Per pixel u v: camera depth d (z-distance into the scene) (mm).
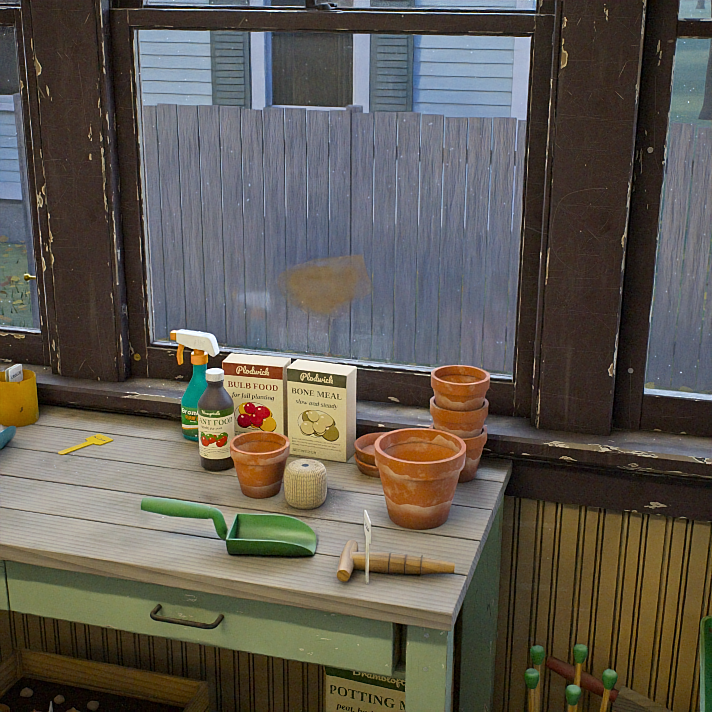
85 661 2468
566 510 2234
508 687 2397
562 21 1958
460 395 2026
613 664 2310
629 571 2237
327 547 1861
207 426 2115
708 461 2064
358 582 1753
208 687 2622
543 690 2376
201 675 2620
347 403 2150
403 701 2173
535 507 2251
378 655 1763
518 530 2281
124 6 2266
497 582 2245
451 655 1763
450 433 1976
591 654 2317
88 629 2671
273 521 1882
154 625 1869
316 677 2527
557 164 2033
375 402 2329
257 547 1805
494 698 2413
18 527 1921
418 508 1897
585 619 2296
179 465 2170
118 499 2027
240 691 2599
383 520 1954
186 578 1784
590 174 2022
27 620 2718
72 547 1855
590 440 2143
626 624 2274
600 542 2235
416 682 1753
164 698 2668
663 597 2233
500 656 2378
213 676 2608
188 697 2417
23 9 2235
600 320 2098
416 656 1738
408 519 1913
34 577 1909
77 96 2256
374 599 1705
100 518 1956
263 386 2196
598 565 2252
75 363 2451
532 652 2008
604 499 2184
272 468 2007
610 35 1941
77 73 2241
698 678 2265
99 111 2254
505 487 2143
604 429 2160
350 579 1761
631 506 2173
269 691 2578
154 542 1873
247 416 2224
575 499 2201
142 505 1833
